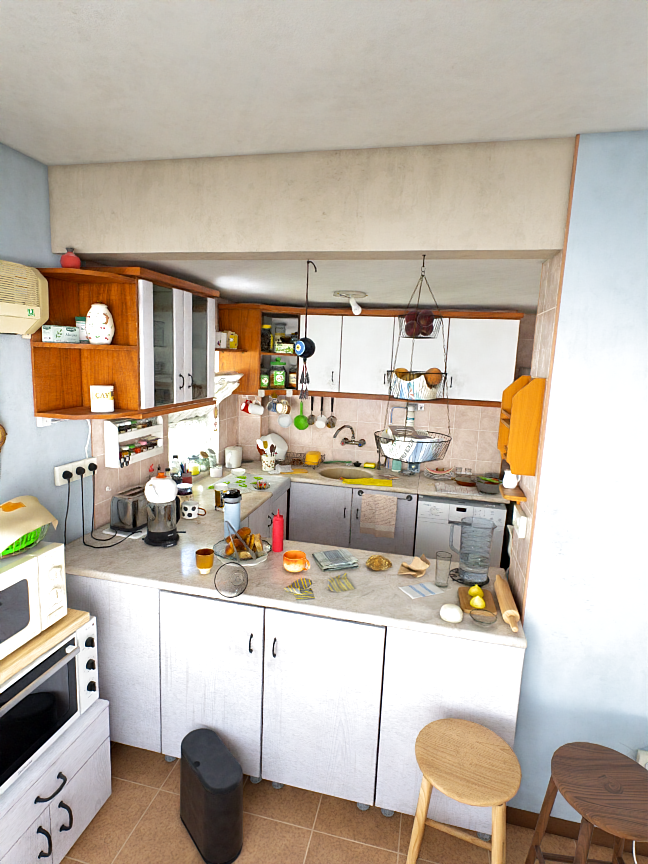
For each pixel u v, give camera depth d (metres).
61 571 1.692
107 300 2.200
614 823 1.302
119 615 2.035
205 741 1.896
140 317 2.194
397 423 4.055
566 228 1.595
